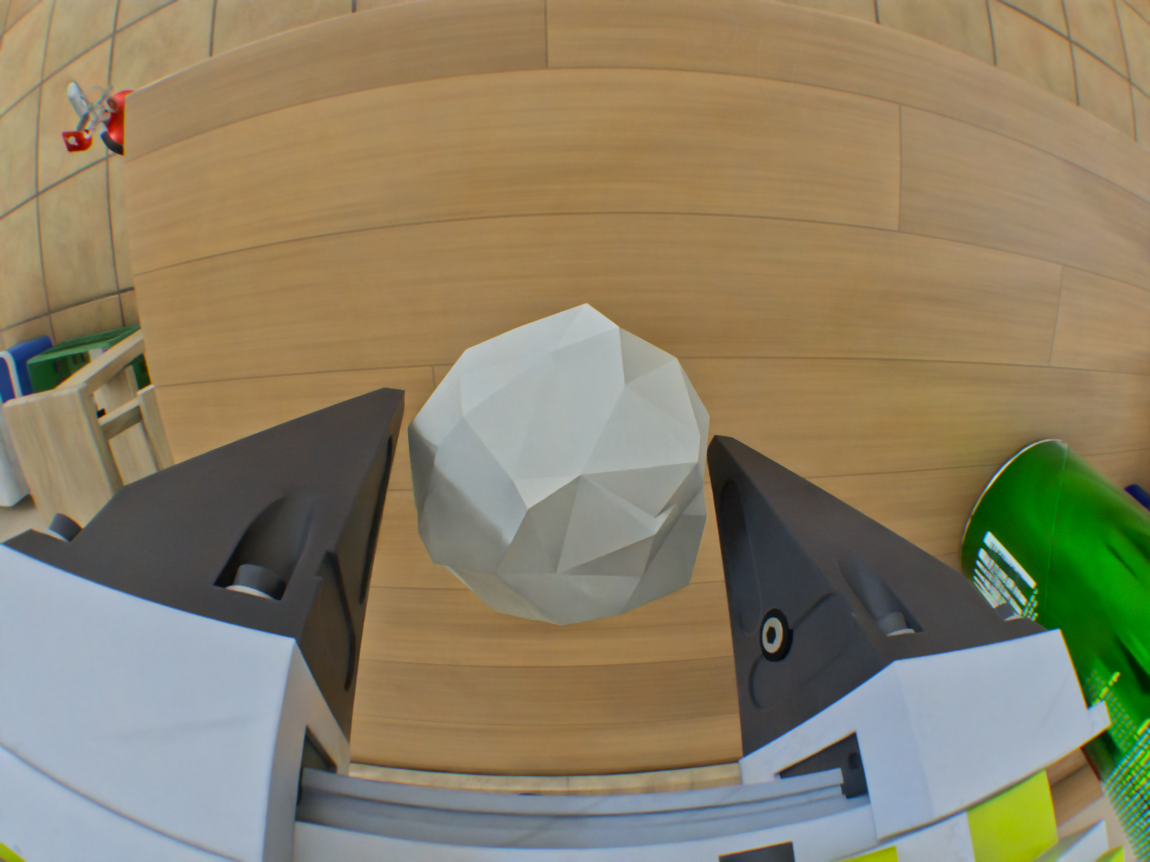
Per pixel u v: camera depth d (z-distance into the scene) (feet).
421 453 0.304
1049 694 0.165
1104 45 2.206
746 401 0.529
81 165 2.745
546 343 0.302
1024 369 0.513
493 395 0.287
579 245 0.468
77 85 1.503
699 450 0.293
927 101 0.398
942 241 0.458
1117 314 0.477
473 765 0.779
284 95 0.397
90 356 3.263
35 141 2.537
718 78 0.404
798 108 0.413
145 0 2.225
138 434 2.102
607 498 0.282
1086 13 2.100
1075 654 0.359
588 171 0.441
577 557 0.291
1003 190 0.429
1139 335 0.487
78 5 2.034
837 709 0.195
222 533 0.171
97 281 3.176
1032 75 2.548
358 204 0.446
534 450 0.278
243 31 2.527
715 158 0.436
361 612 0.248
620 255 0.472
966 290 0.478
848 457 0.557
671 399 0.297
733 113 0.418
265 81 0.388
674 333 0.502
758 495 0.299
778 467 0.337
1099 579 0.361
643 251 0.471
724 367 0.515
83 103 1.568
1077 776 1.136
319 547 0.181
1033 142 0.400
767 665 0.261
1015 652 0.181
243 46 0.369
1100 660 0.321
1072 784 1.117
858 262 0.471
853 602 0.211
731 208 0.454
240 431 0.535
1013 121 0.393
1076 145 0.391
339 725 0.196
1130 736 0.243
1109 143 0.380
